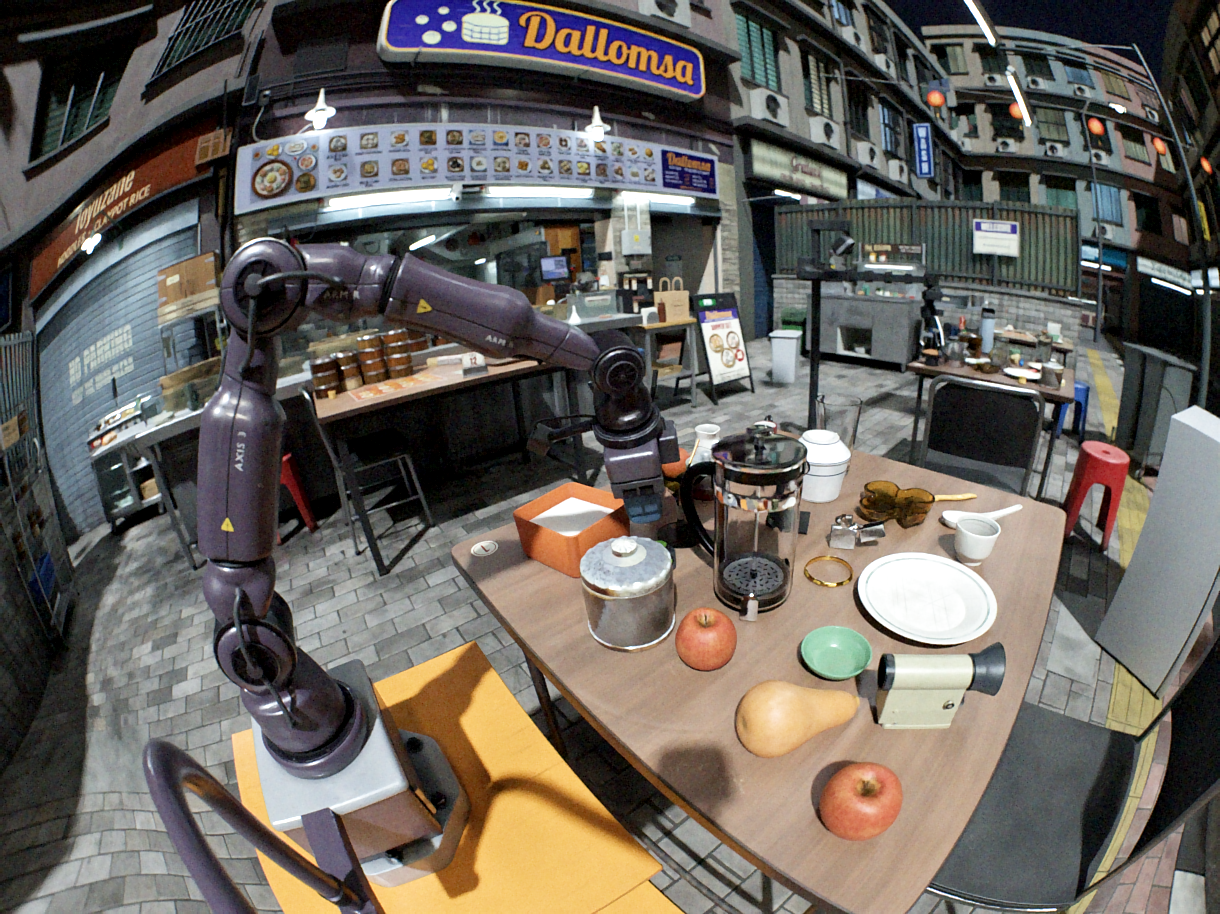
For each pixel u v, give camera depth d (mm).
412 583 1790
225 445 245
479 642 1476
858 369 5278
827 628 465
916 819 258
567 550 592
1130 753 354
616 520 648
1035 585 494
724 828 285
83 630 777
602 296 3357
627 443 446
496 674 664
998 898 259
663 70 4783
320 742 306
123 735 466
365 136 3075
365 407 1604
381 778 315
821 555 629
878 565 564
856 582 564
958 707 355
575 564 600
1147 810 314
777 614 524
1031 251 3922
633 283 5608
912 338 4910
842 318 5349
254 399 259
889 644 454
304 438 2288
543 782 486
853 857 241
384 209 3510
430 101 3422
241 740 438
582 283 5537
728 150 6179
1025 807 392
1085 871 183
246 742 439
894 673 333
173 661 1075
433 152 3555
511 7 3319
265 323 243
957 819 245
